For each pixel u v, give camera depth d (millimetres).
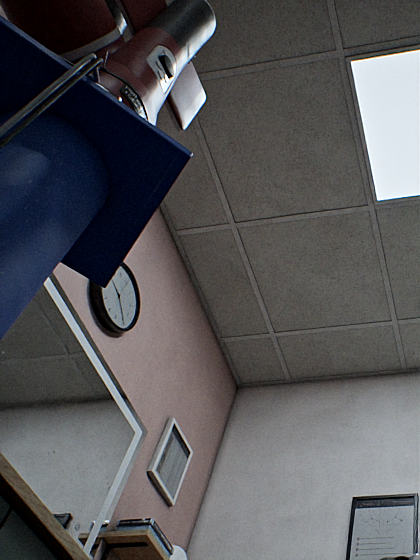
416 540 2585
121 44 976
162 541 2291
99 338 2280
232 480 3022
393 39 2306
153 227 2733
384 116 2481
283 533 2751
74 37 921
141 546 2209
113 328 2323
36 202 632
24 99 707
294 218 2802
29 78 692
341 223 2808
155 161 745
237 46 2355
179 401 2826
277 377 3442
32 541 1185
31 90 700
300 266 2968
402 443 3004
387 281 2987
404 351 3266
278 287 3054
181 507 2760
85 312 2213
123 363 2417
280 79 2423
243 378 3463
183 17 1099
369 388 3317
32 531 1187
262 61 2384
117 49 963
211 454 3097
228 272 3015
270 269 2989
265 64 2387
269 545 2719
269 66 2390
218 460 3132
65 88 610
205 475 3014
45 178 653
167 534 2625
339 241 2868
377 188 2680
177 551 2429
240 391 3478
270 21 2293
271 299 3103
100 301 2245
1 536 1112
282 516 2818
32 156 655
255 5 2262
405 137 2530
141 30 1027
